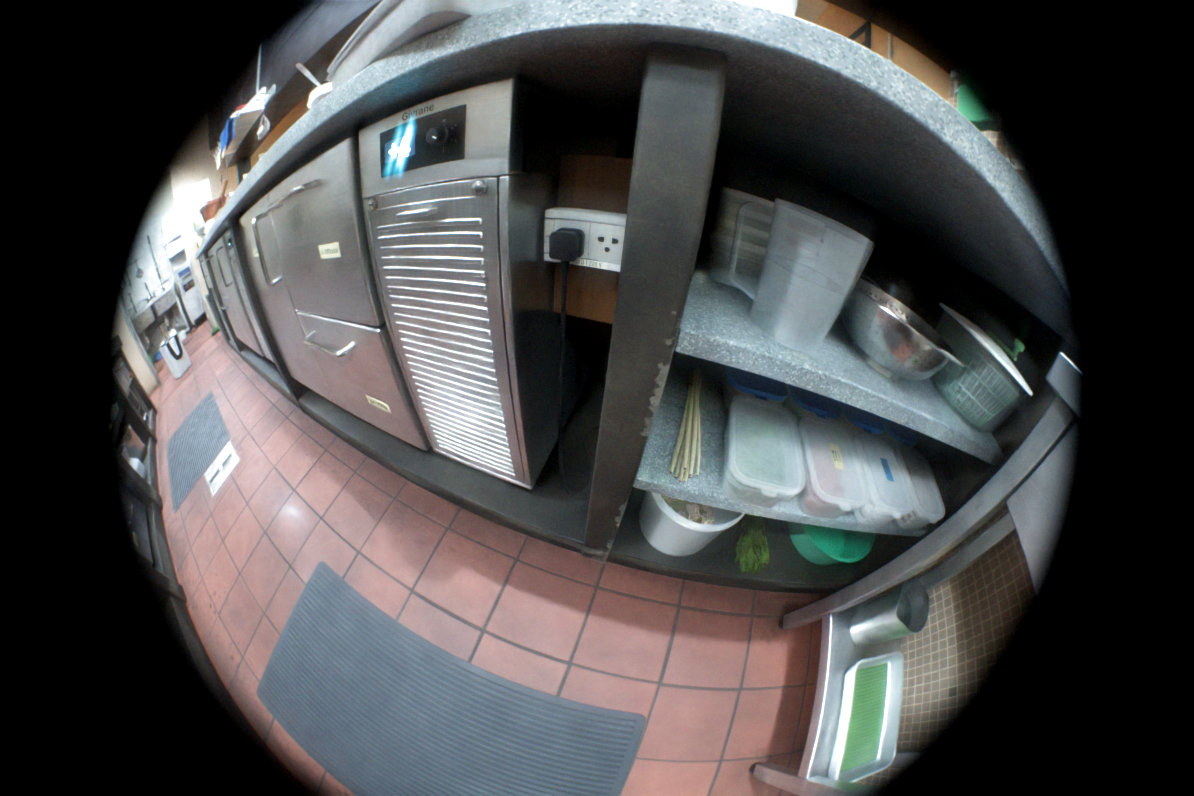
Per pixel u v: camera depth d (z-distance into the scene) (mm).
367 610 463
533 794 204
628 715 381
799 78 94
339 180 251
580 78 204
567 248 325
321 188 262
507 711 366
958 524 169
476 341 389
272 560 444
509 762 265
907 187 174
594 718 374
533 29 95
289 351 644
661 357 281
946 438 230
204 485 469
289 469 688
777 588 574
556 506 692
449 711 336
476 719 337
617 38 107
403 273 353
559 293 439
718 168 540
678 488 456
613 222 317
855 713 181
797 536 596
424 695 349
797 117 172
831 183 432
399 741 233
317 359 582
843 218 489
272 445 734
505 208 265
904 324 203
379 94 143
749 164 506
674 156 167
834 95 92
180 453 477
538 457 602
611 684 441
